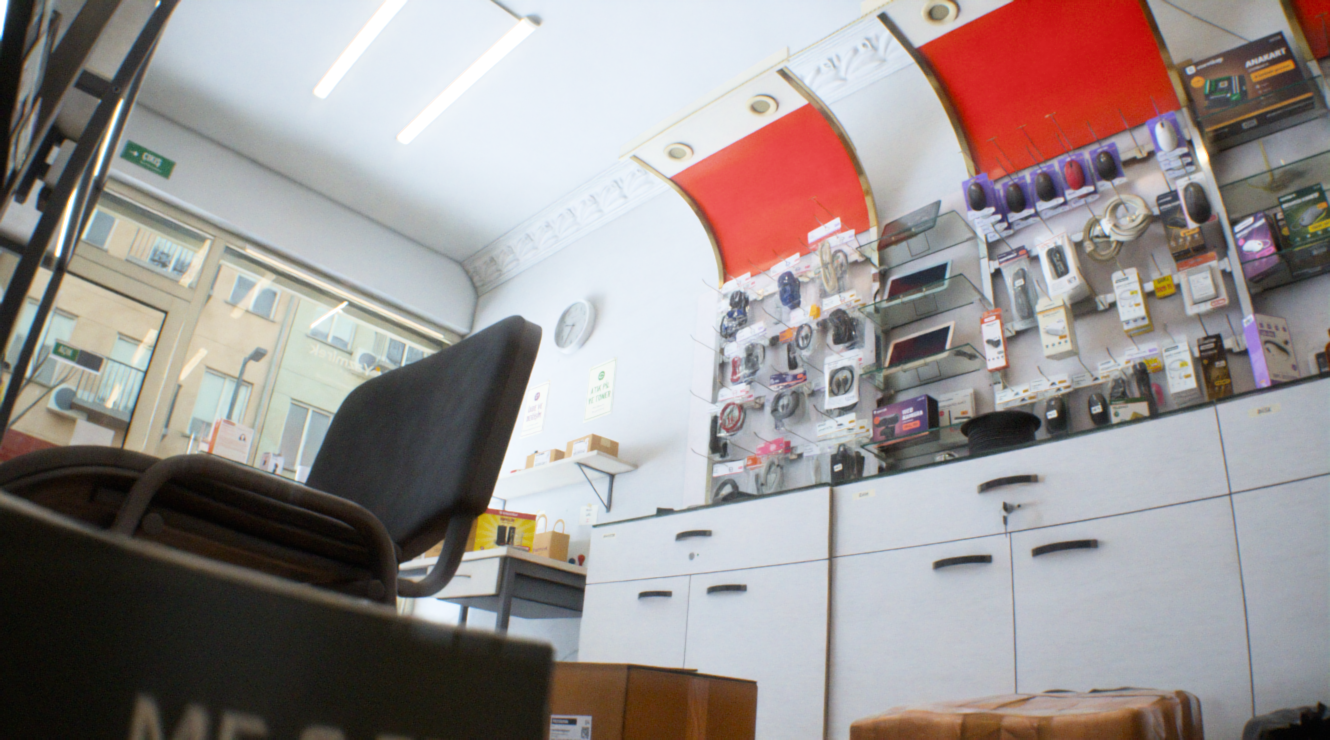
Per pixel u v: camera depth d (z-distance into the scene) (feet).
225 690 0.269
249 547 2.072
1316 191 5.433
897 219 9.164
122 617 0.248
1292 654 3.987
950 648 5.678
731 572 7.414
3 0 1.550
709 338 11.065
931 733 3.511
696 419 10.676
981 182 7.902
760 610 7.016
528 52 11.239
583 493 11.965
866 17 7.917
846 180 9.811
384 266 15.490
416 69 11.597
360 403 3.786
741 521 7.553
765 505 7.415
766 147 10.011
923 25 7.948
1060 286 7.167
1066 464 5.544
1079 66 7.732
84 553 0.243
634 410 11.790
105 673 0.238
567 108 12.344
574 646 10.902
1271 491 4.415
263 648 0.285
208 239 13.554
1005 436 6.123
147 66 5.913
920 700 5.685
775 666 6.681
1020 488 5.743
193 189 12.748
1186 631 4.526
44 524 0.235
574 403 12.966
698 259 11.980
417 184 14.360
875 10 7.807
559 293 14.575
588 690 3.882
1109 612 4.941
